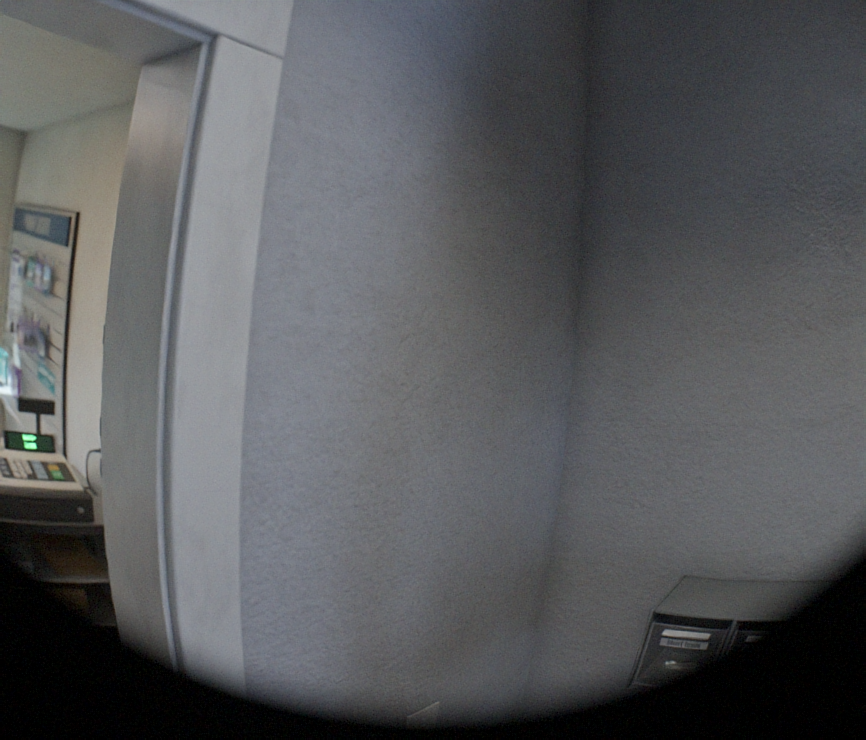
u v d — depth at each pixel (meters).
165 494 0.397
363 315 0.600
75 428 2.011
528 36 0.906
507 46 0.858
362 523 0.553
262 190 0.509
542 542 0.810
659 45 0.974
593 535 0.796
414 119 0.693
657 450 0.788
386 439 0.599
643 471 0.789
